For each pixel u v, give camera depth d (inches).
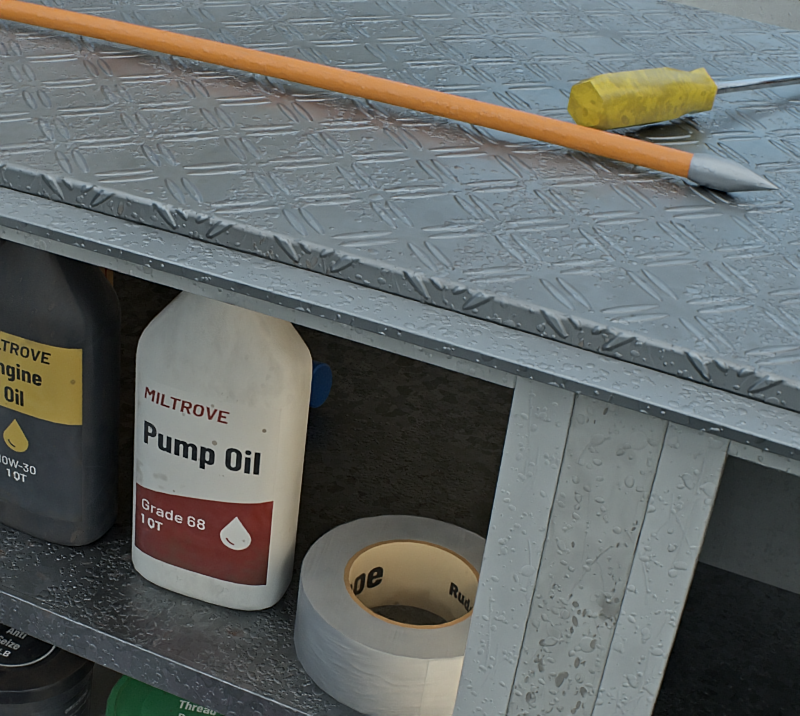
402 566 34.71
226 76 31.24
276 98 30.24
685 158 27.33
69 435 34.74
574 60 33.57
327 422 42.06
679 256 24.85
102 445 35.32
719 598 44.19
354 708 32.20
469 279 23.65
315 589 32.73
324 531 37.71
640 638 25.09
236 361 31.40
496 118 28.79
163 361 32.07
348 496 39.05
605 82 28.50
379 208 25.81
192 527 33.98
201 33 33.68
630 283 23.86
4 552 36.38
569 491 24.42
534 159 28.18
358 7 36.09
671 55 34.45
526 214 25.95
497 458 40.90
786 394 21.55
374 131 28.94
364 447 41.06
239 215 25.28
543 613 25.86
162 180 26.39
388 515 35.19
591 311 22.94
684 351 22.09
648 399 21.68
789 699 40.41
